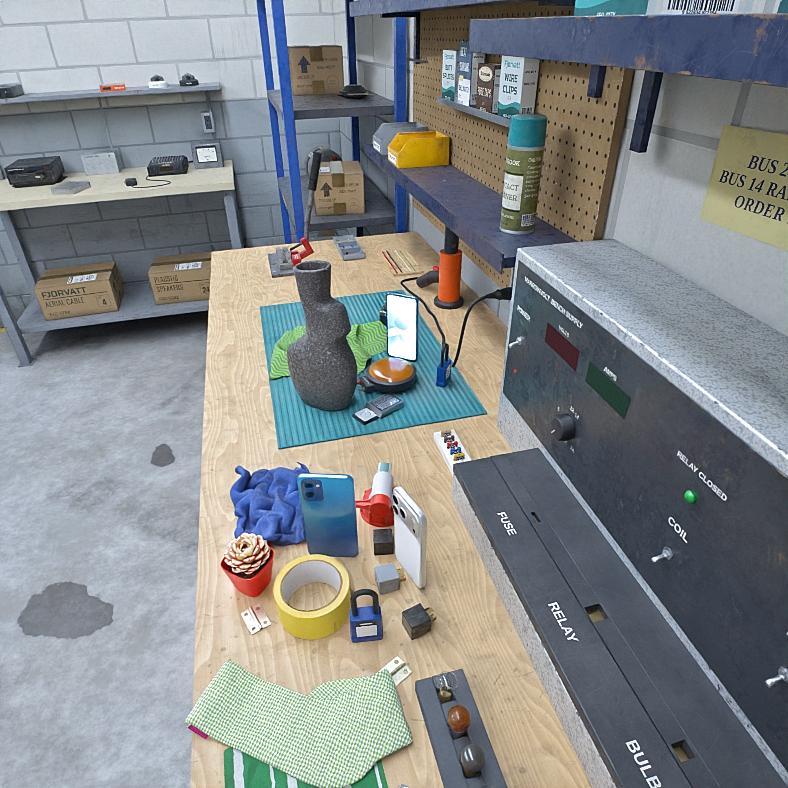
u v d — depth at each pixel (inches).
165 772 53.57
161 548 77.36
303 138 129.83
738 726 21.05
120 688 60.68
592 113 35.70
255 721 24.25
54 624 67.36
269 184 133.66
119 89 108.20
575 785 22.06
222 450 40.25
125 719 57.86
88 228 128.67
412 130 66.07
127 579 72.99
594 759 21.36
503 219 41.24
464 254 64.50
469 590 30.03
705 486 21.32
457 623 28.38
